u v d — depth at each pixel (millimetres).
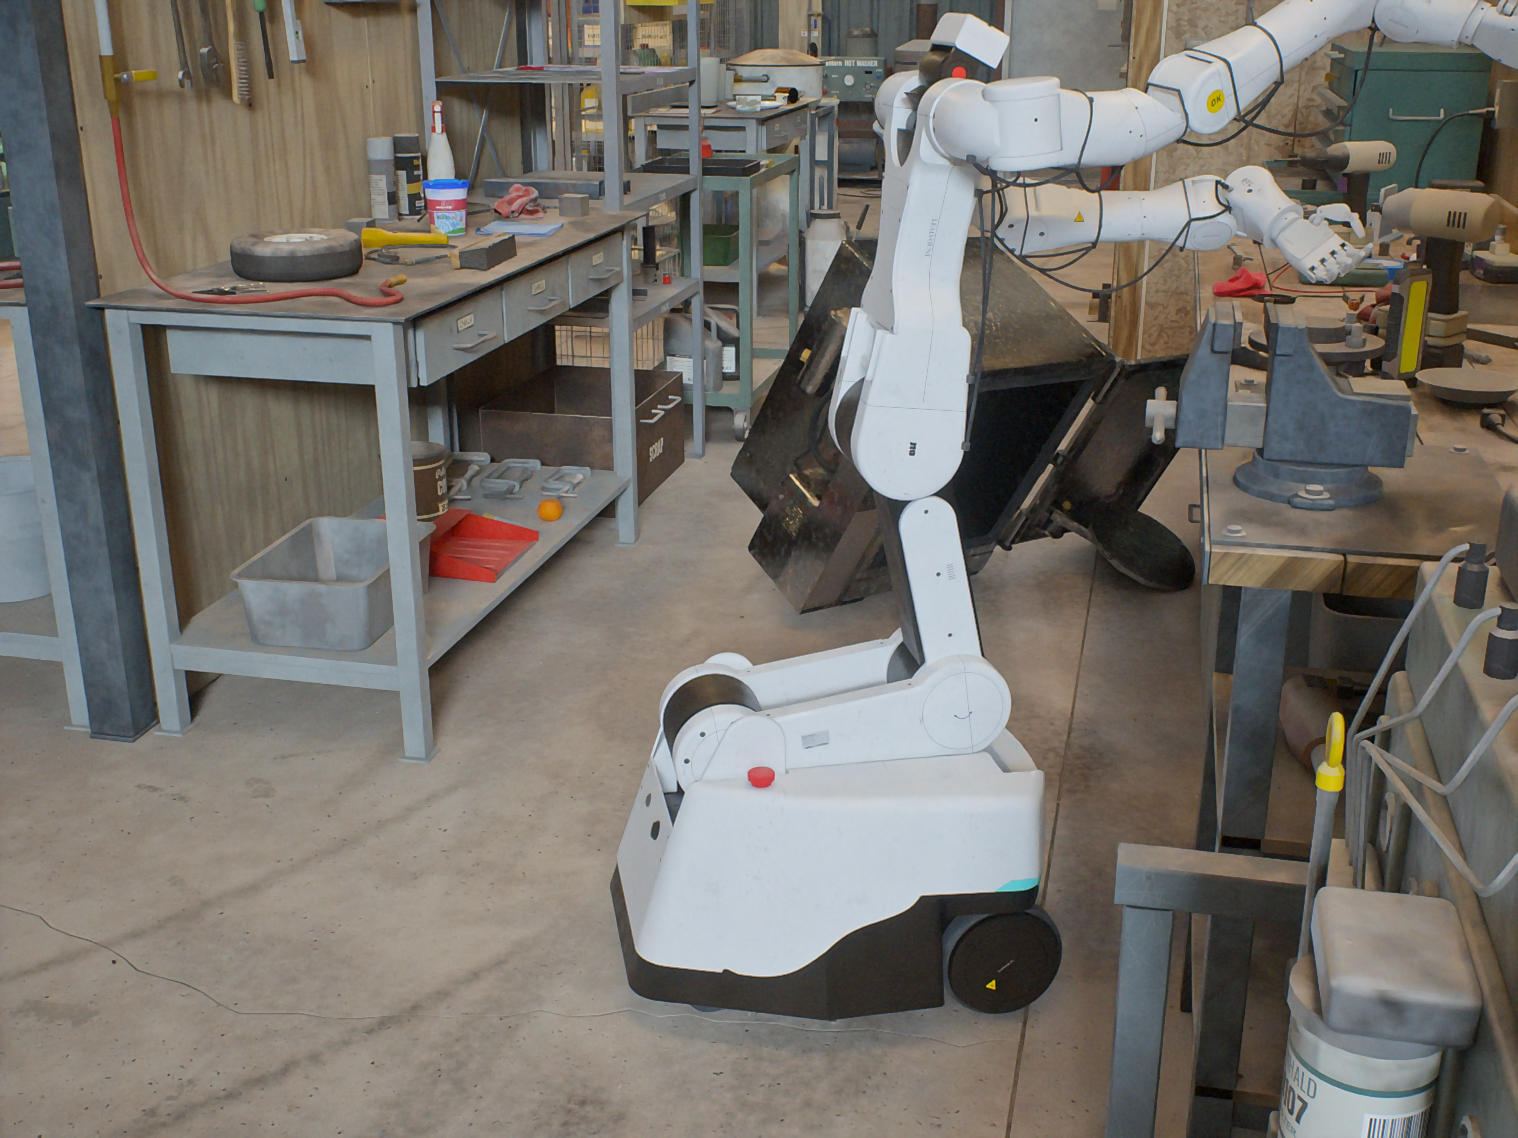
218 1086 2352
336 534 3683
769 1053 2425
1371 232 3497
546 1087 2351
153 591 3341
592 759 3336
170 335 3280
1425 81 4042
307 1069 2388
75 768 3295
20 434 5697
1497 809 1006
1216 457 2104
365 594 3303
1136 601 4186
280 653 3334
